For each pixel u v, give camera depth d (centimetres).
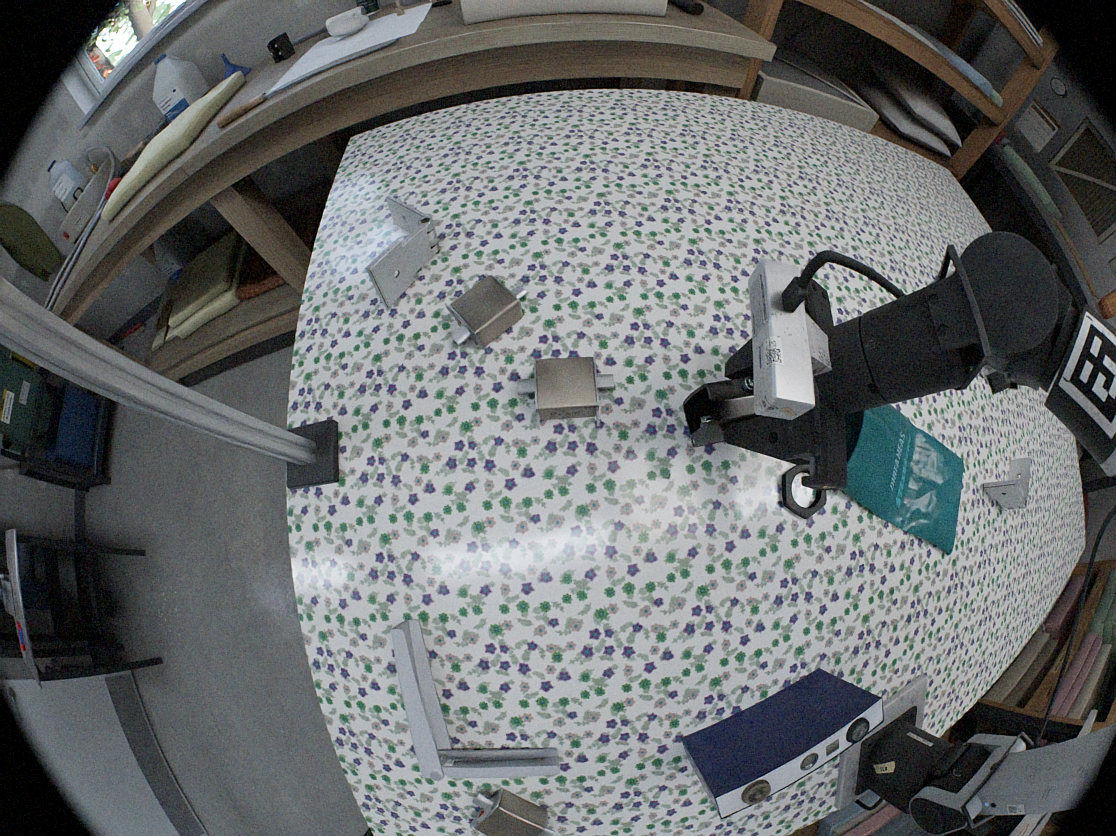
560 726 25.3
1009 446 31.4
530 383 30.7
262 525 98.9
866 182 42.8
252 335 94.1
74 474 70.7
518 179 39.1
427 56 36.7
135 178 28.6
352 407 31.9
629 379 32.6
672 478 30.5
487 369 32.8
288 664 87.5
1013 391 33.8
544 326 33.9
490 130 42.3
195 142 33.5
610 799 23.3
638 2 34.5
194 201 42.2
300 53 41.8
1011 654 23.2
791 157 42.7
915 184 45.2
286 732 80.1
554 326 33.9
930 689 24.1
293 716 82.3
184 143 31.4
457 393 32.2
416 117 44.3
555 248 36.2
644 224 37.3
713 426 27.3
